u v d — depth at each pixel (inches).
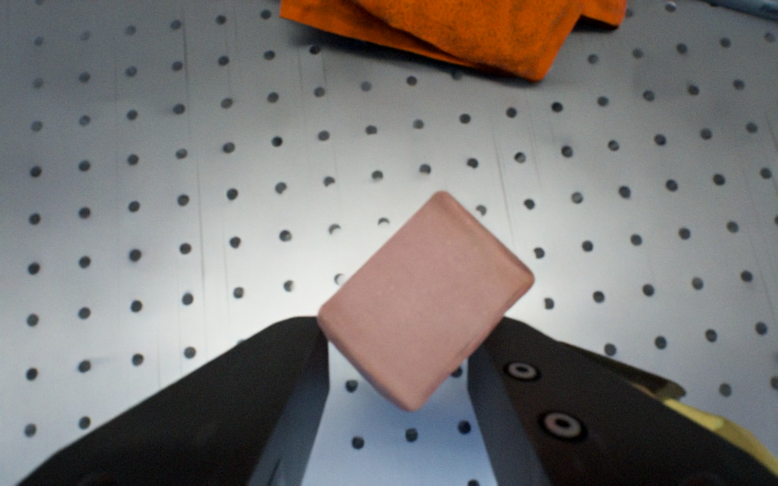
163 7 8.52
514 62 7.48
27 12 8.50
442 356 3.55
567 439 2.49
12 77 8.24
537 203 7.80
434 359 3.56
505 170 7.91
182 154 8.19
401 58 8.33
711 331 7.48
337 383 7.22
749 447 3.66
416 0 6.72
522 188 7.85
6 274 7.54
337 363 7.28
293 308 7.44
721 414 7.14
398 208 7.77
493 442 3.45
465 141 8.01
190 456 2.38
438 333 3.56
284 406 2.86
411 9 6.76
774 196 7.83
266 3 8.54
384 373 3.48
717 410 7.15
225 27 8.44
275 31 8.43
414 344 3.59
